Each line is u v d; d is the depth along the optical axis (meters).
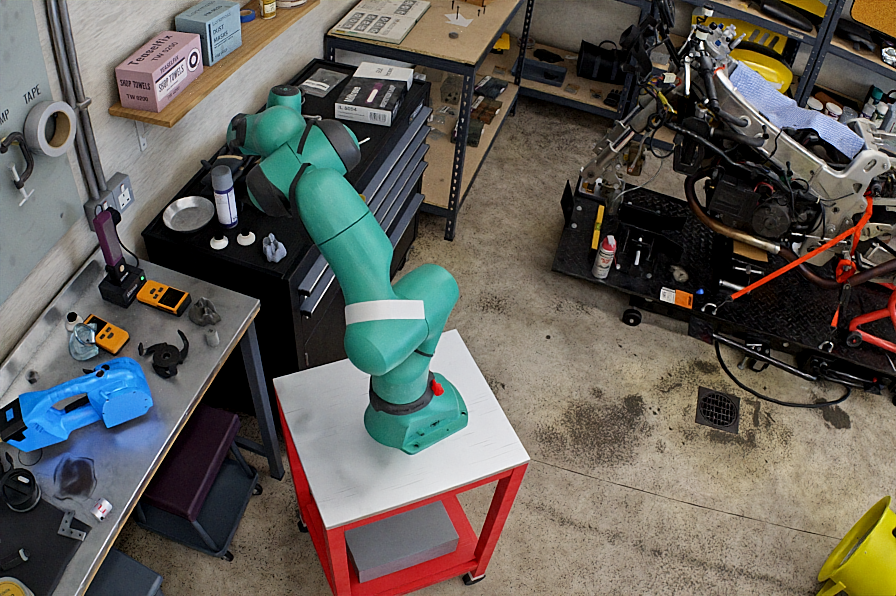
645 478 2.333
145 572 1.486
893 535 1.766
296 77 2.320
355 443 1.420
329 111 2.192
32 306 1.408
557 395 2.558
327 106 2.214
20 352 1.364
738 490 2.314
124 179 1.584
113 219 1.547
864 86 3.585
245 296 1.612
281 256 1.698
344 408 1.478
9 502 1.104
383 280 1.151
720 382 2.664
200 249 1.693
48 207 1.336
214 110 1.979
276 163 1.173
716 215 3.054
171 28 1.616
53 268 1.455
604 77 3.848
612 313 2.875
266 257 1.707
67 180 1.376
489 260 3.026
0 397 1.318
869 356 2.532
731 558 2.120
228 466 2.124
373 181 2.062
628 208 2.878
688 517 2.230
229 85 2.014
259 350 1.914
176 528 1.945
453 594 1.990
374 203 2.115
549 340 2.742
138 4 1.445
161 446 1.308
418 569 1.824
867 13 2.775
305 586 1.957
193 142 1.923
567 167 3.573
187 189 1.856
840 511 2.257
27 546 1.097
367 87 2.207
